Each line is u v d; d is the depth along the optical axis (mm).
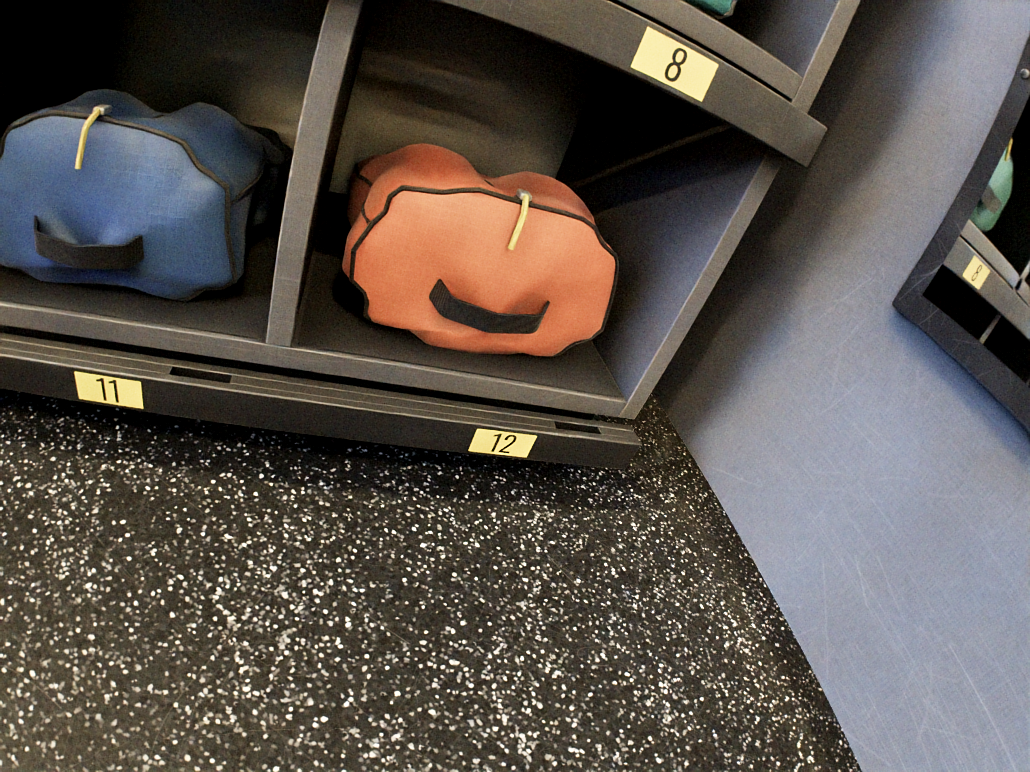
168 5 423
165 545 321
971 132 263
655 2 249
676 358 572
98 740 208
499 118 595
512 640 364
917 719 252
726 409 490
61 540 286
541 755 300
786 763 334
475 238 355
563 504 497
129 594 283
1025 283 222
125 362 313
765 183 336
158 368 321
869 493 333
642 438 635
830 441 374
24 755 177
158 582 299
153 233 294
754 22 331
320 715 276
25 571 257
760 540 424
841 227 380
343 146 580
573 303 412
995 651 217
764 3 319
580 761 303
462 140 605
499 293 381
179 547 325
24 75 288
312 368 364
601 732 324
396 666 319
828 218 393
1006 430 241
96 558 290
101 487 331
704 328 534
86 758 197
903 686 271
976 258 255
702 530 535
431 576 386
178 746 228
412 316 384
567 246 377
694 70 256
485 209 348
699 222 385
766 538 419
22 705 198
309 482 414
